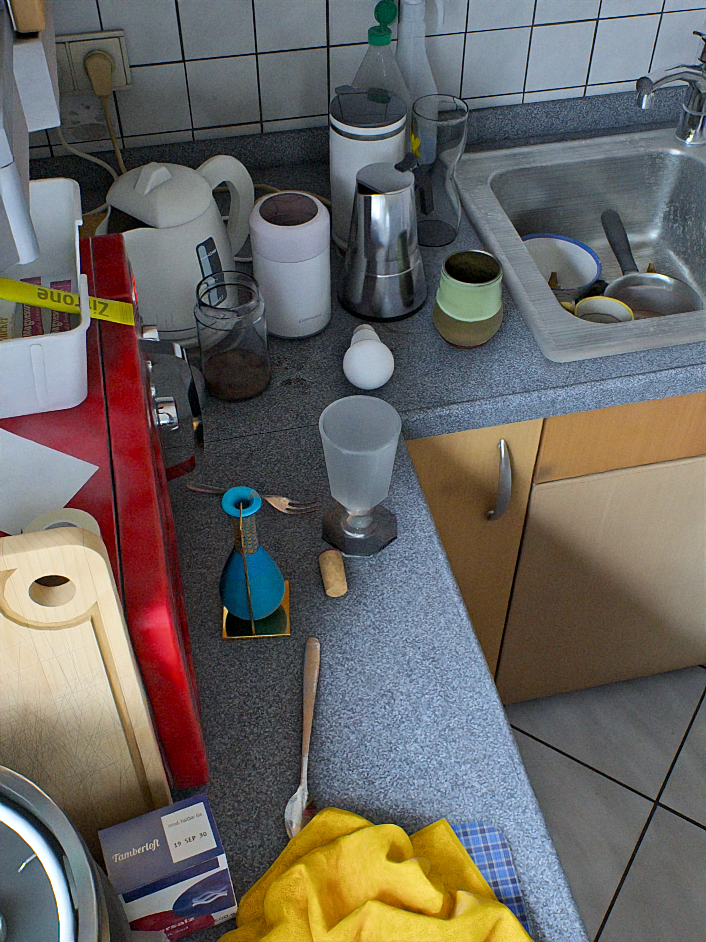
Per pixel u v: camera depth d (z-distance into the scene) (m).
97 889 0.526
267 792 0.841
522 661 1.650
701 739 1.816
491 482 1.297
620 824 1.708
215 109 1.457
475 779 0.849
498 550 1.409
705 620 1.691
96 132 1.440
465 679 0.914
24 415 0.772
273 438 1.125
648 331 1.248
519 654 1.631
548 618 1.571
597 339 1.237
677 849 1.679
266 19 1.380
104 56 1.344
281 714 0.890
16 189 0.487
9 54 0.535
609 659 1.713
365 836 0.775
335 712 0.892
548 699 1.872
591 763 1.784
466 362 1.213
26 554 0.565
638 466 1.350
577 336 1.241
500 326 1.260
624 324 1.257
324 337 1.245
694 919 1.602
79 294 0.806
